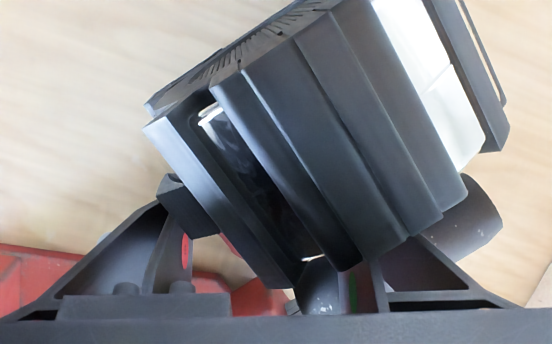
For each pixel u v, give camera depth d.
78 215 0.174
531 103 0.178
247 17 0.156
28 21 0.149
